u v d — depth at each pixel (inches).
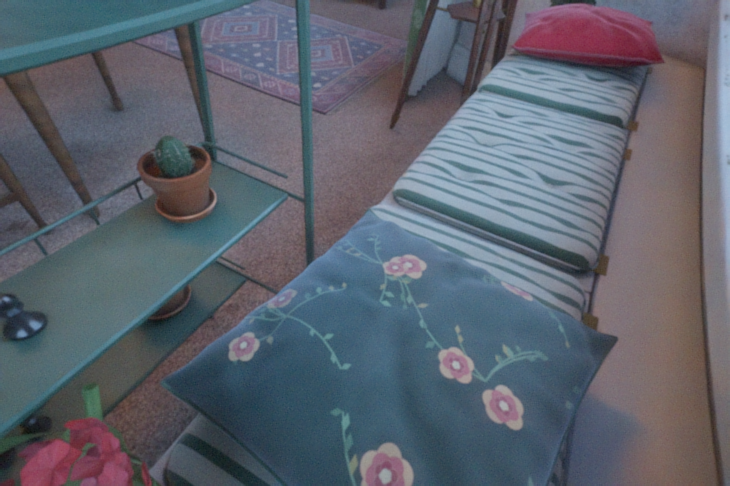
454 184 30.27
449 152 33.04
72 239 49.13
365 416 13.94
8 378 15.50
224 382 15.48
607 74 45.36
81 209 19.88
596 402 21.19
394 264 18.64
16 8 10.96
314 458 13.60
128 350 28.06
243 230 21.42
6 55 9.39
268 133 68.57
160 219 21.54
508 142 34.90
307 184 22.65
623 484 18.80
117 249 19.92
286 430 14.04
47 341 16.50
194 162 21.32
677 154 38.36
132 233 20.71
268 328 16.65
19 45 9.61
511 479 13.49
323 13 112.08
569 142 35.51
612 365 22.71
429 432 13.84
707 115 27.48
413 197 30.00
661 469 19.40
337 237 52.21
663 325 24.87
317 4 116.73
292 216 54.45
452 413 14.27
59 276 18.65
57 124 65.34
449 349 15.82
